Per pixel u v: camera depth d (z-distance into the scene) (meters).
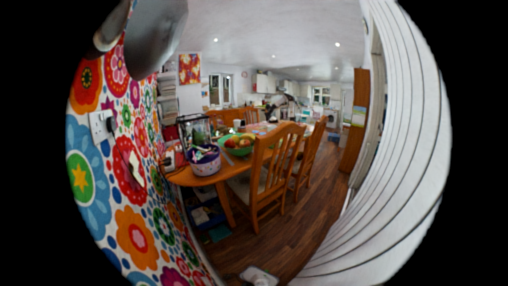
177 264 0.147
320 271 0.136
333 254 0.178
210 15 0.730
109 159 0.106
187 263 0.213
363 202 0.253
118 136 0.176
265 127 1.474
